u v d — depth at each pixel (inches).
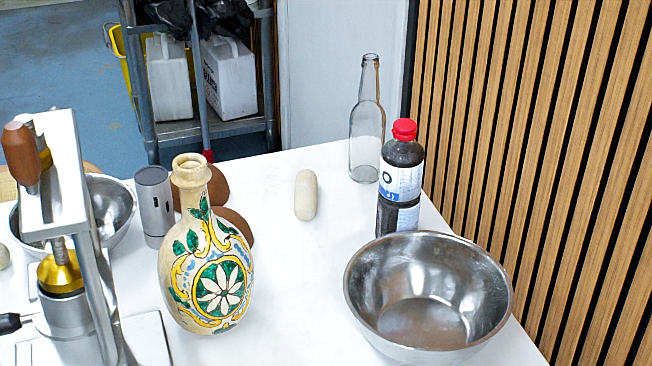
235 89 97.21
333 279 43.64
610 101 34.69
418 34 53.33
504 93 43.59
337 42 71.32
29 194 25.57
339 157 53.40
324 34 74.74
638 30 32.05
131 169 101.59
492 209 47.75
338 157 53.40
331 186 50.70
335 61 73.01
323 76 77.78
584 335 41.13
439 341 39.90
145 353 38.30
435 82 52.16
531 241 43.85
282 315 41.38
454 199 53.28
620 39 33.24
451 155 51.93
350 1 65.76
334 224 47.56
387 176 42.06
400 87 57.51
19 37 132.69
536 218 42.83
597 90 35.47
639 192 33.96
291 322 40.98
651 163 32.85
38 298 34.26
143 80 90.34
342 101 73.29
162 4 83.43
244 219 45.71
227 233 37.42
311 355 39.17
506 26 42.01
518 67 41.73
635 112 33.21
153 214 43.75
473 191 49.76
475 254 40.94
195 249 36.47
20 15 139.88
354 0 64.76
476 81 46.52
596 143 36.28
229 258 37.04
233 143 106.71
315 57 79.24
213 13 84.77
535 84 40.65
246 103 99.24
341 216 48.19
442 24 49.47
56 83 119.90
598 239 37.59
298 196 47.84
